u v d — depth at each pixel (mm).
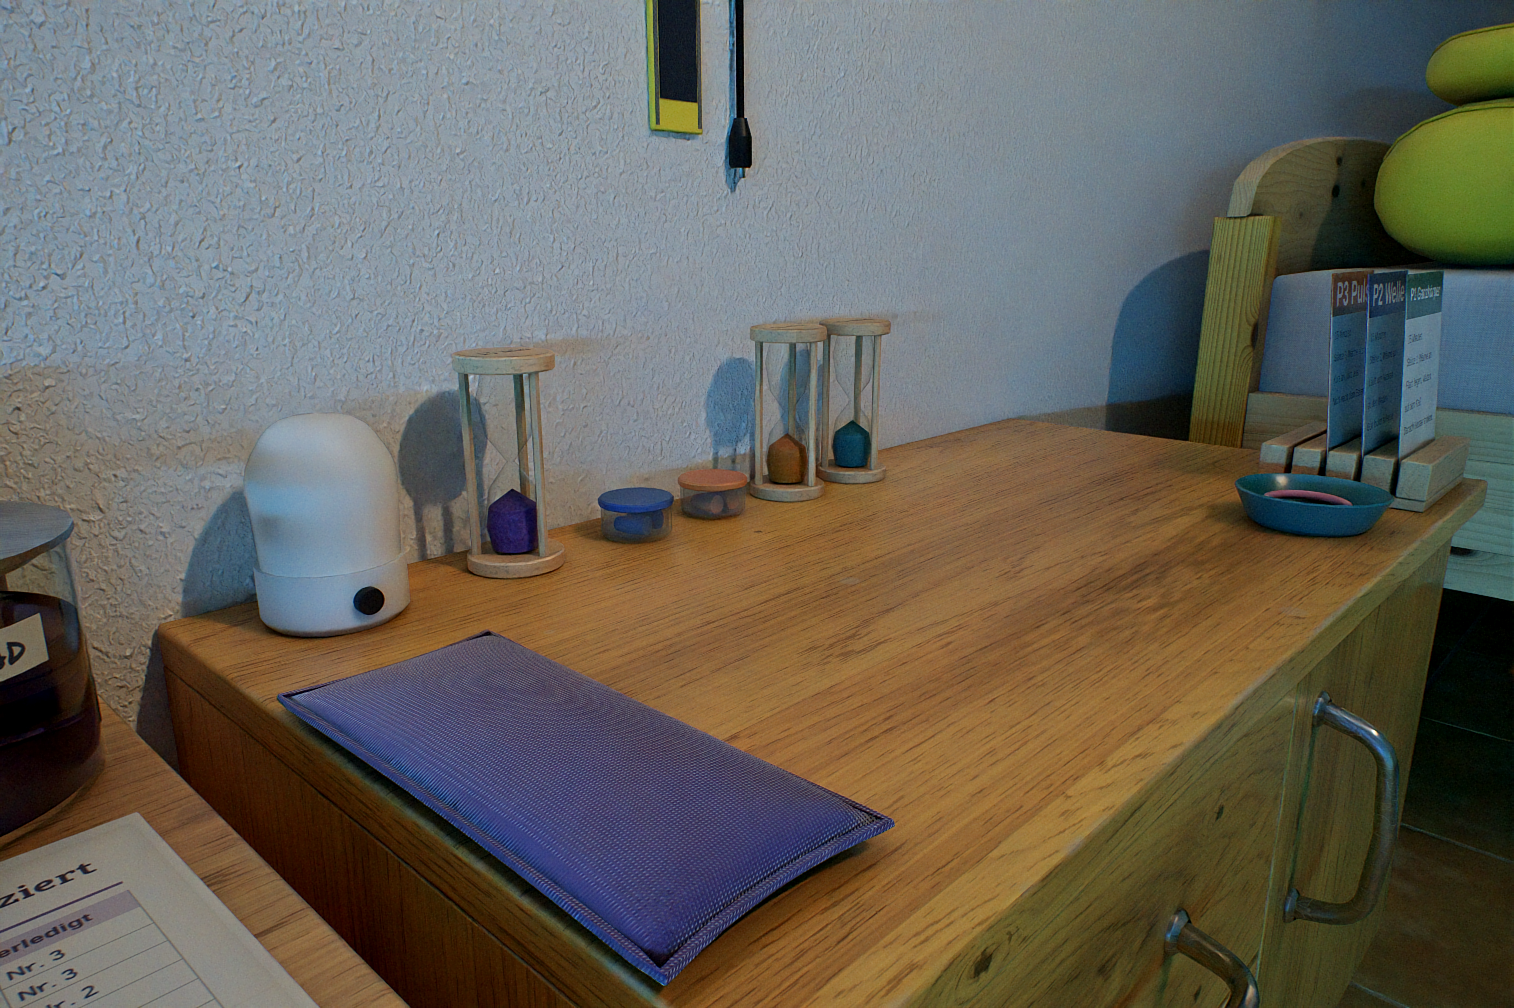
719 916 260
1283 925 609
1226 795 474
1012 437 945
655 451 702
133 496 473
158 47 449
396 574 486
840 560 583
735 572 561
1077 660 445
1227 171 1353
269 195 492
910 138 847
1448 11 1998
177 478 485
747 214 726
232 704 430
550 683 373
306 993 247
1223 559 586
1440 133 1079
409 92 533
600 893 264
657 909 257
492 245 583
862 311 842
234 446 501
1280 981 630
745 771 317
